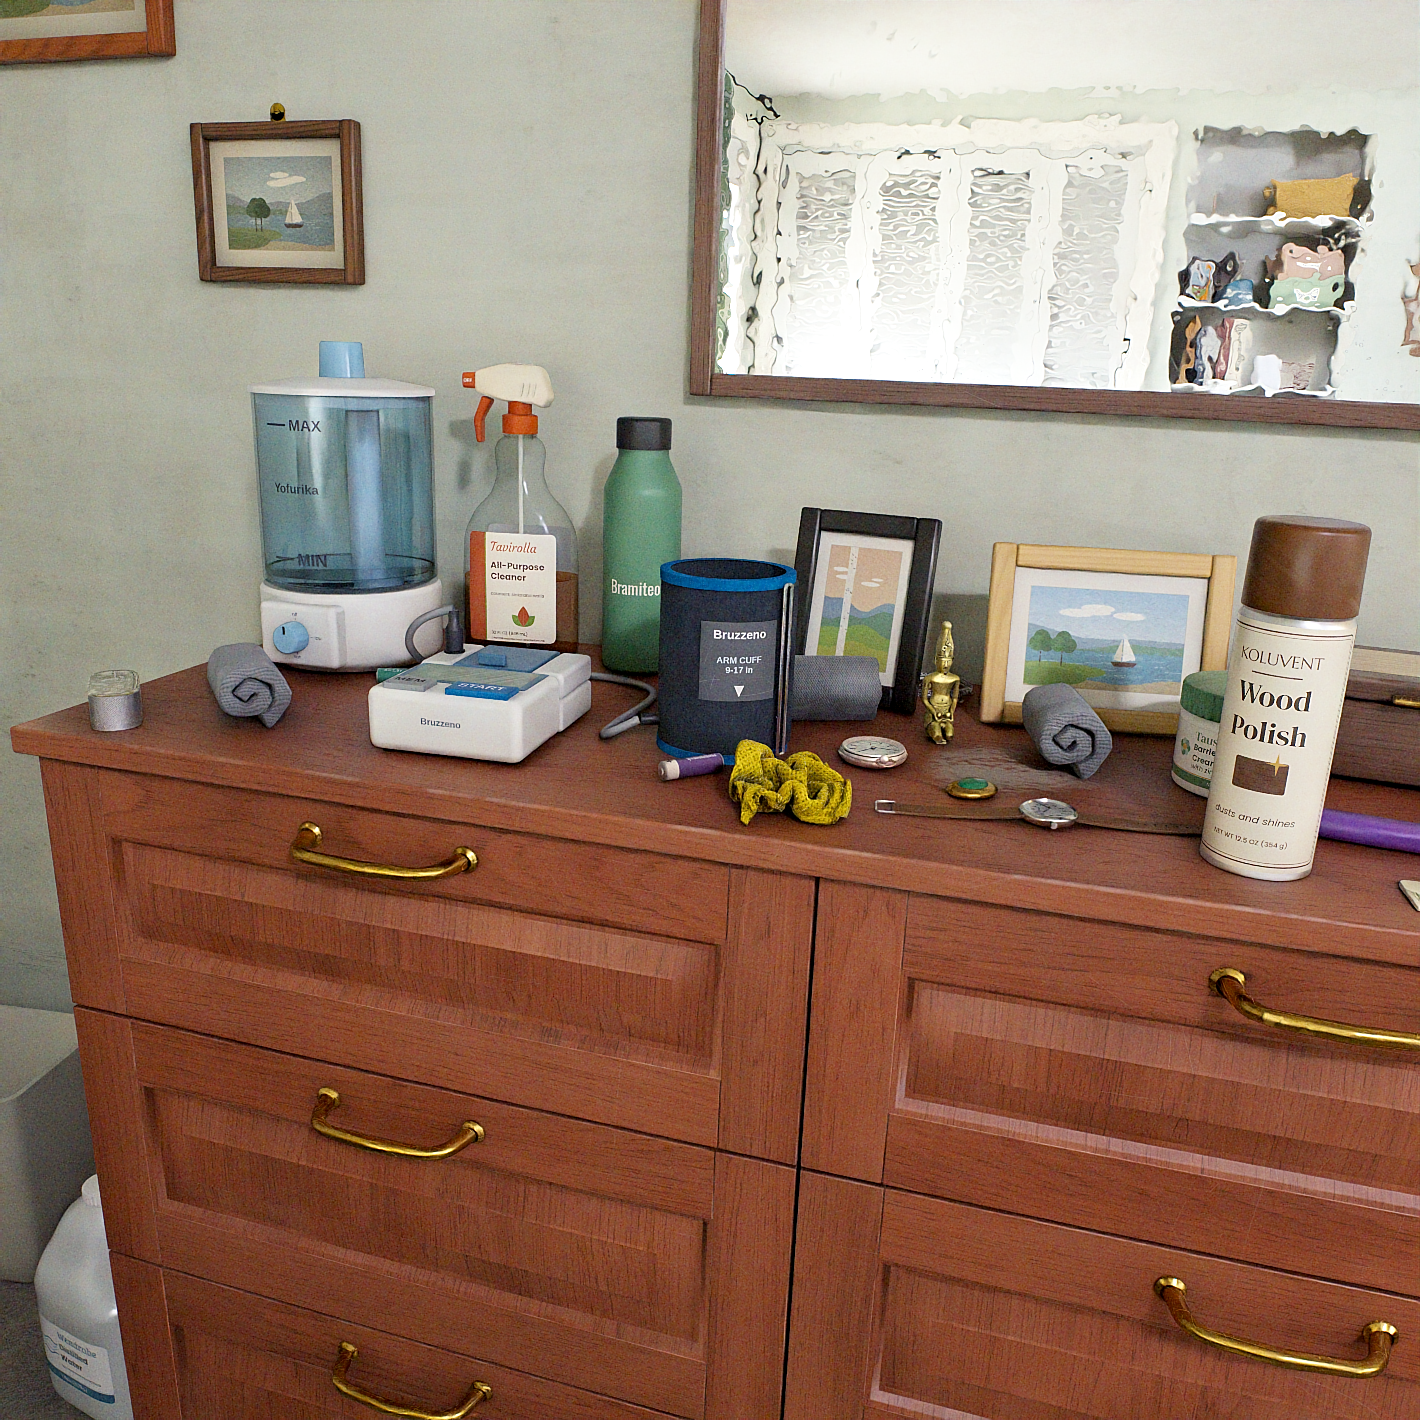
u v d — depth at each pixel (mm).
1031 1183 793
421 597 1128
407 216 1230
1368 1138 719
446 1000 904
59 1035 1588
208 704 1012
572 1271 931
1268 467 1059
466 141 1191
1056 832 796
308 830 880
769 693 903
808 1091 824
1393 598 1057
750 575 959
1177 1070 744
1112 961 736
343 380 1063
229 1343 1083
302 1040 947
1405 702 866
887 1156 819
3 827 1630
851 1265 852
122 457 1412
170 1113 1021
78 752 920
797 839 769
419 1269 987
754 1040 825
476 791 833
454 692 878
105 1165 1056
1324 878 736
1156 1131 763
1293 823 719
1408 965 685
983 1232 813
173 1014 981
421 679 899
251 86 1242
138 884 961
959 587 1167
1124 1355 810
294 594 1087
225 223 1284
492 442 1269
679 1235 896
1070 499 1115
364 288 1265
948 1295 842
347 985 928
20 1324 1440
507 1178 933
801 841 766
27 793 1600
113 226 1333
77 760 923
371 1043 927
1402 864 762
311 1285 1019
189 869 942
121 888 967
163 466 1398
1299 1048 724
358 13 1189
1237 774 727
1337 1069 719
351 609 1086
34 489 1462
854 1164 828
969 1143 798
